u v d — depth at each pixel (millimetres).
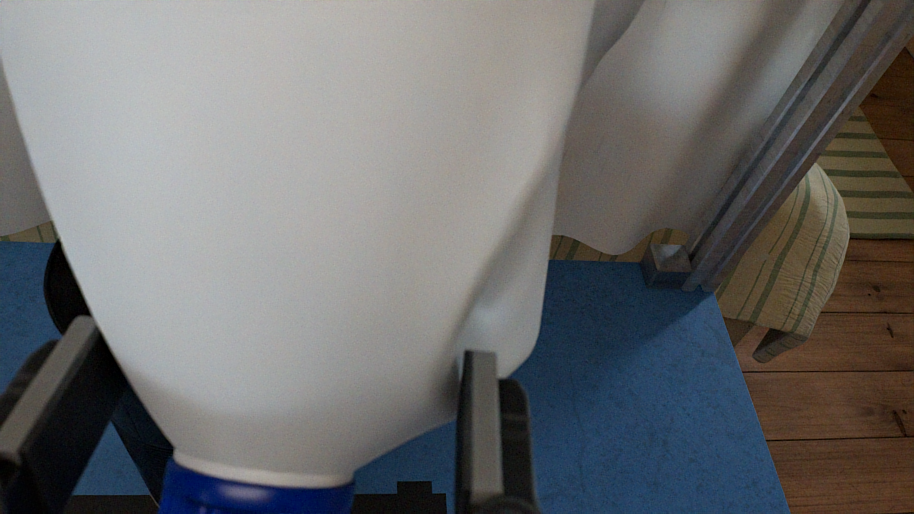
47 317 480
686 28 430
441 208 120
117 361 156
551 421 487
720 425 504
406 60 108
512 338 185
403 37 107
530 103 118
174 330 126
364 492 439
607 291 563
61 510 136
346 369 129
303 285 119
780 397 1449
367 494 439
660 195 540
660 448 486
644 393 511
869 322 1607
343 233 117
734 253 535
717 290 1090
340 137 111
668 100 469
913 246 1783
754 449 496
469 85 113
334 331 124
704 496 469
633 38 434
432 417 152
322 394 131
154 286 123
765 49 458
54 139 124
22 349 464
